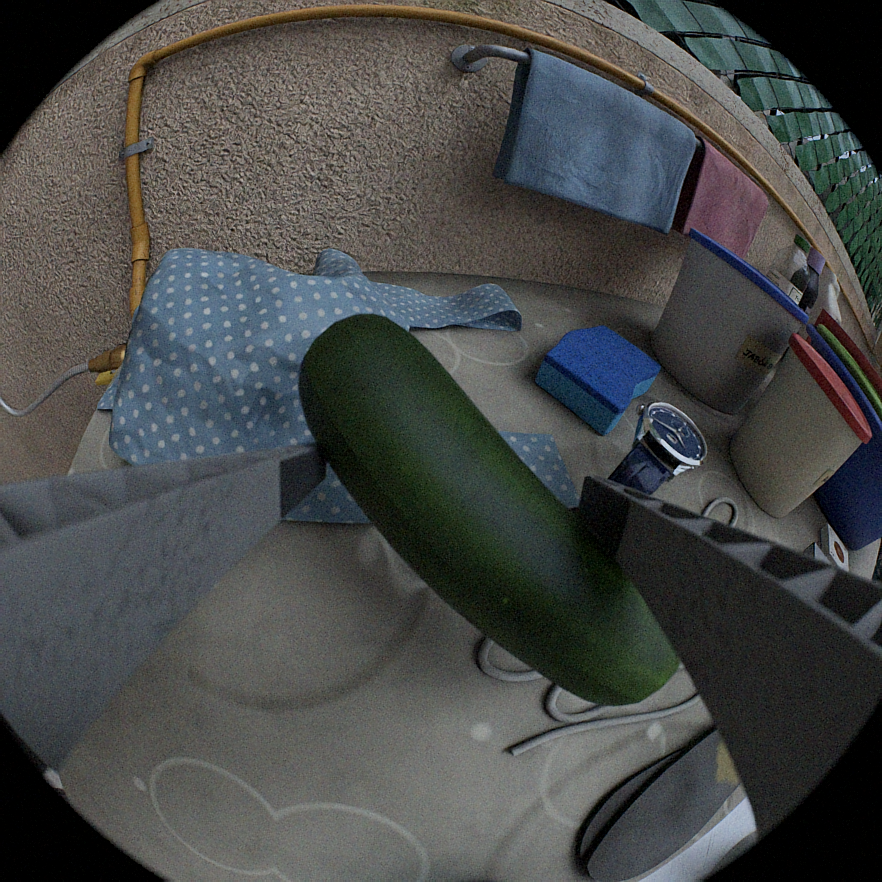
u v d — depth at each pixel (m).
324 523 0.158
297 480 0.086
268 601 0.129
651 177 0.229
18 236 0.119
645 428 0.146
